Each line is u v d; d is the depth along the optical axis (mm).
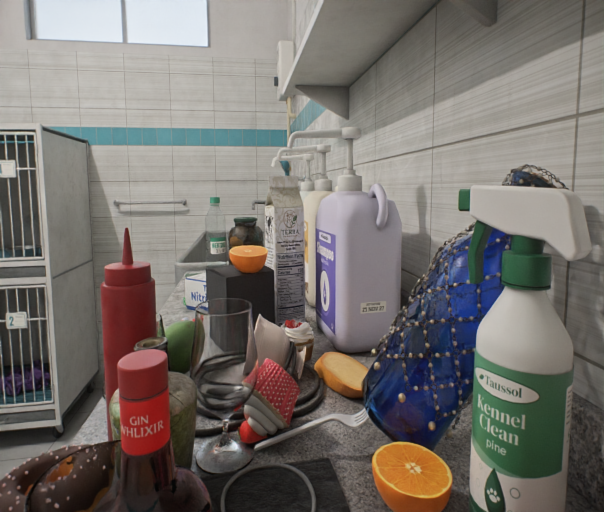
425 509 319
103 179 2623
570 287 401
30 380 2256
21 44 2480
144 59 2591
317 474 391
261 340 565
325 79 1112
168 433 165
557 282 418
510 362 281
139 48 2589
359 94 1093
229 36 2669
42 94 2517
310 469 398
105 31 2627
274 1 2692
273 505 353
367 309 678
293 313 801
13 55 2471
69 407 2243
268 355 563
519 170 400
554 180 419
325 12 692
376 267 675
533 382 274
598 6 363
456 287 380
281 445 444
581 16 381
